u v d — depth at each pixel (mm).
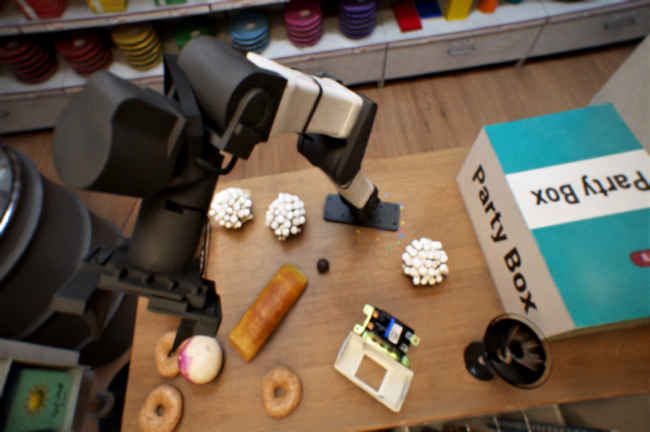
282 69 327
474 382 694
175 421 677
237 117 259
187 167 273
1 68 2047
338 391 701
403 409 680
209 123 295
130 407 711
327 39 2012
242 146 279
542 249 608
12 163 1053
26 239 1024
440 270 733
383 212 860
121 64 2018
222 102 253
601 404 948
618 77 783
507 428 1220
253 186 929
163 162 240
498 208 717
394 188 901
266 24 1917
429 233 840
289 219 796
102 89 208
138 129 221
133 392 723
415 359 718
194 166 275
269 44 2022
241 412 694
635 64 744
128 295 1519
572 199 646
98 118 208
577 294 571
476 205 811
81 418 1054
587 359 701
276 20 2115
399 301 773
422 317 755
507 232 697
